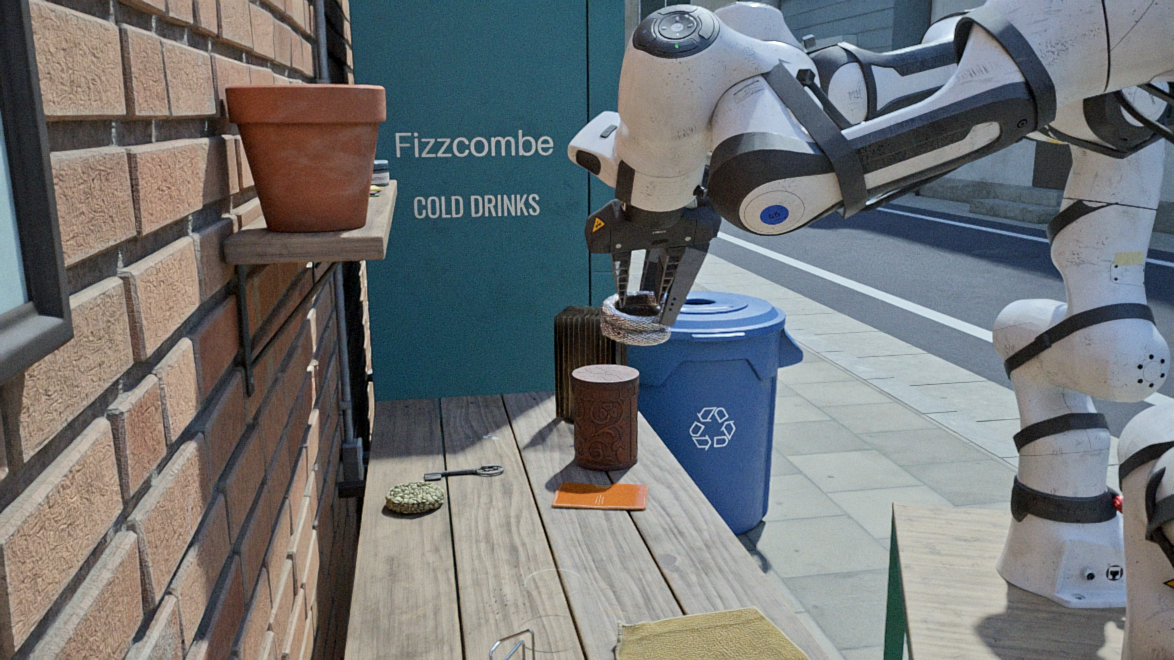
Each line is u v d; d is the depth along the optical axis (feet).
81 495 1.728
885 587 9.238
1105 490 4.325
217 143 3.076
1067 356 4.077
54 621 1.648
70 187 1.732
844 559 9.822
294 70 5.402
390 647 3.499
